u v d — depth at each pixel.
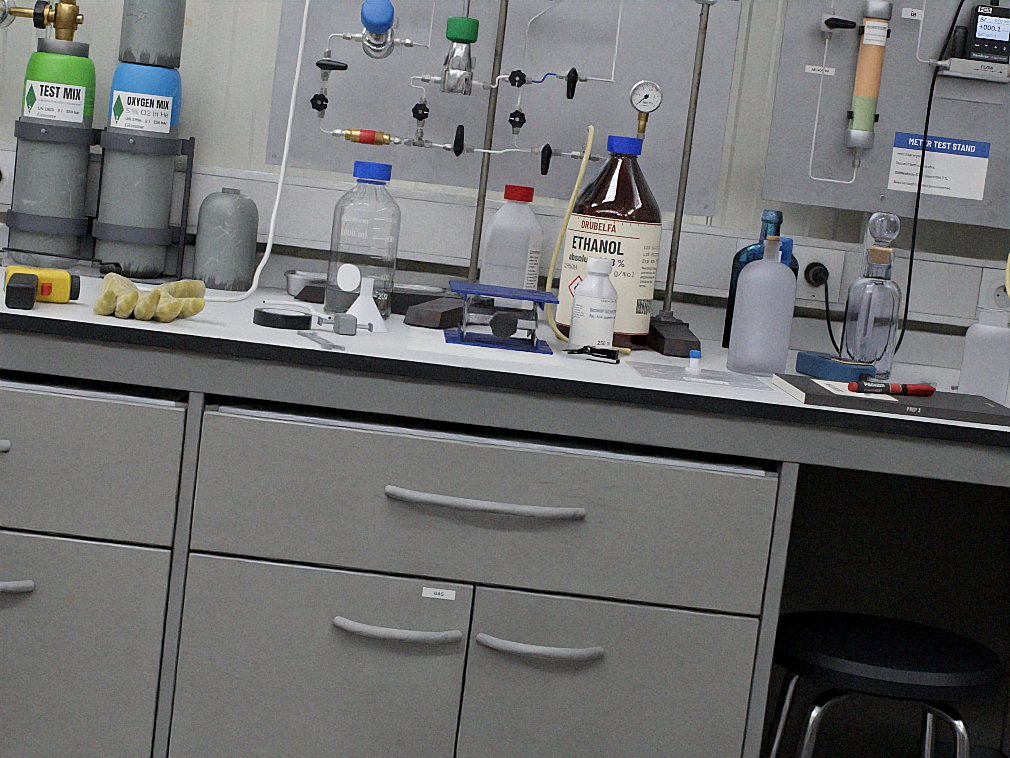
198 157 3.329
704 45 3.109
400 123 3.321
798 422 2.587
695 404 2.570
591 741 2.634
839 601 3.330
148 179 3.151
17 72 3.313
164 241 3.183
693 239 3.293
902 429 2.574
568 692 2.627
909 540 3.317
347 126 3.322
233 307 2.951
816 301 3.304
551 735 2.633
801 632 2.787
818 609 3.331
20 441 2.588
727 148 3.327
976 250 3.346
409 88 3.315
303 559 2.606
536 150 3.098
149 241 3.160
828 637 2.777
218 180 3.282
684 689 2.626
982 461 2.592
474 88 3.089
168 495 2.597
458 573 2.608
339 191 3.284
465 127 3.322
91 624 2.617
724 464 2.630
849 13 3.163
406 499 2.576
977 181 3.193
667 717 2.630
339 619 2.606
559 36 3.305
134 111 3.132
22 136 3.144
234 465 2.592
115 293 2.741
